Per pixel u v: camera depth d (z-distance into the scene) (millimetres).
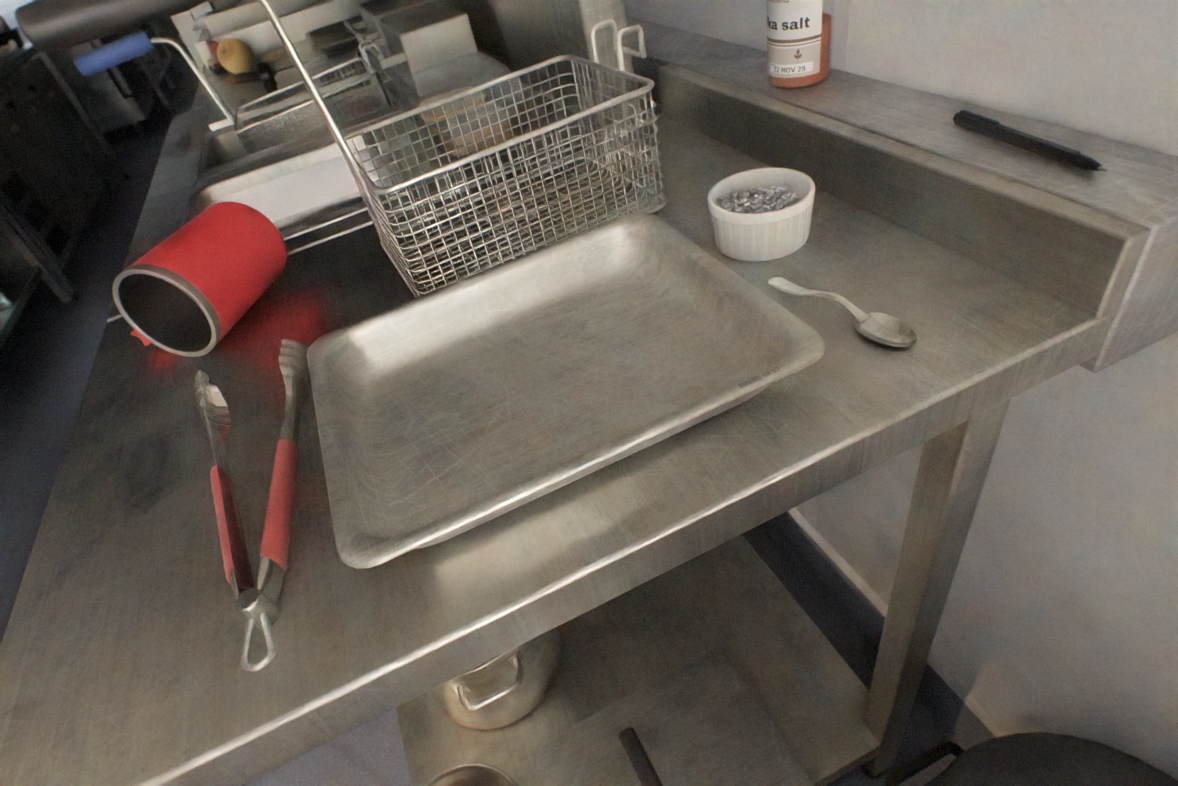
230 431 544
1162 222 399
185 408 585
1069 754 615
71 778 342
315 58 1650
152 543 463
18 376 2713
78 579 451
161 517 482
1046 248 445
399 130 1075
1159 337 480
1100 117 487
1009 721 903
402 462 470
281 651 373
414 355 564
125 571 448
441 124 957
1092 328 435
